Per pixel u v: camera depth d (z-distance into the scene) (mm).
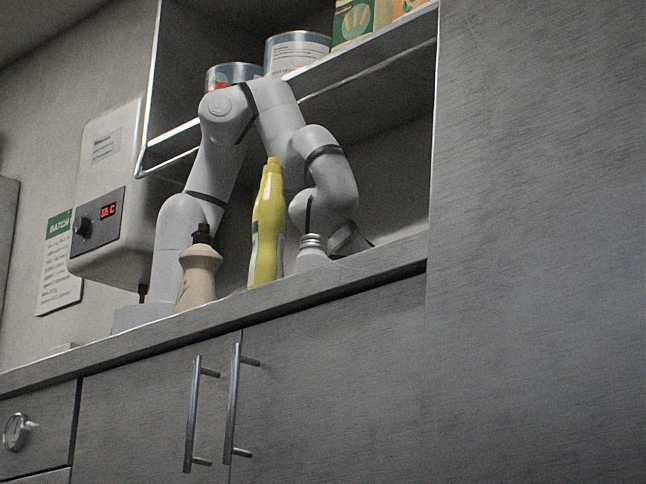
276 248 2368
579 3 1828
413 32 2775
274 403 2203
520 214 1810
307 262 2320
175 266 2672
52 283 4073
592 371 1661
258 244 2368
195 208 2715
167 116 3391
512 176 1838
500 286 1804
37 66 4515
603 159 1731
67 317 3984
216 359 2342
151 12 4071
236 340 2315
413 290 2037
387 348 2046
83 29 4350
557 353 1707
